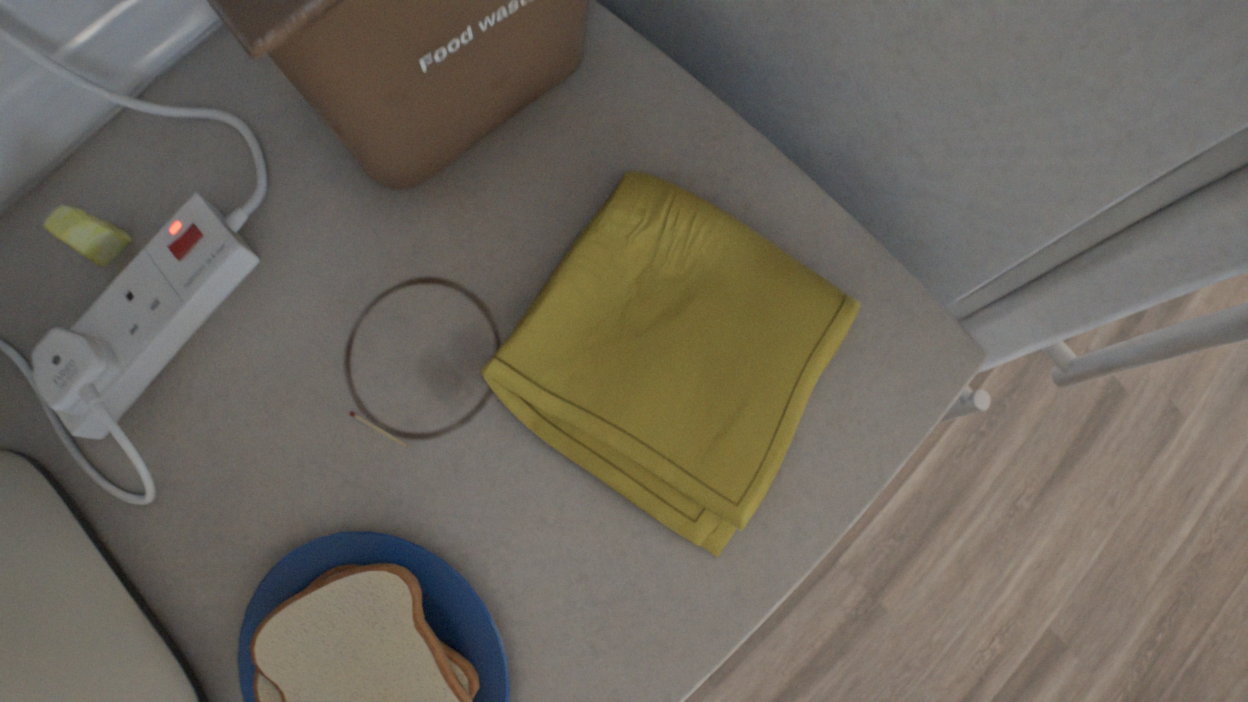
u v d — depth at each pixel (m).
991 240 0.387
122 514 0.363
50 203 0.411
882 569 1.230
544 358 0.372
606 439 0.367
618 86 0.429
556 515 0.368
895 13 0.318
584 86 0.428
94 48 0.383
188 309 0.369
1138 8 0.218
